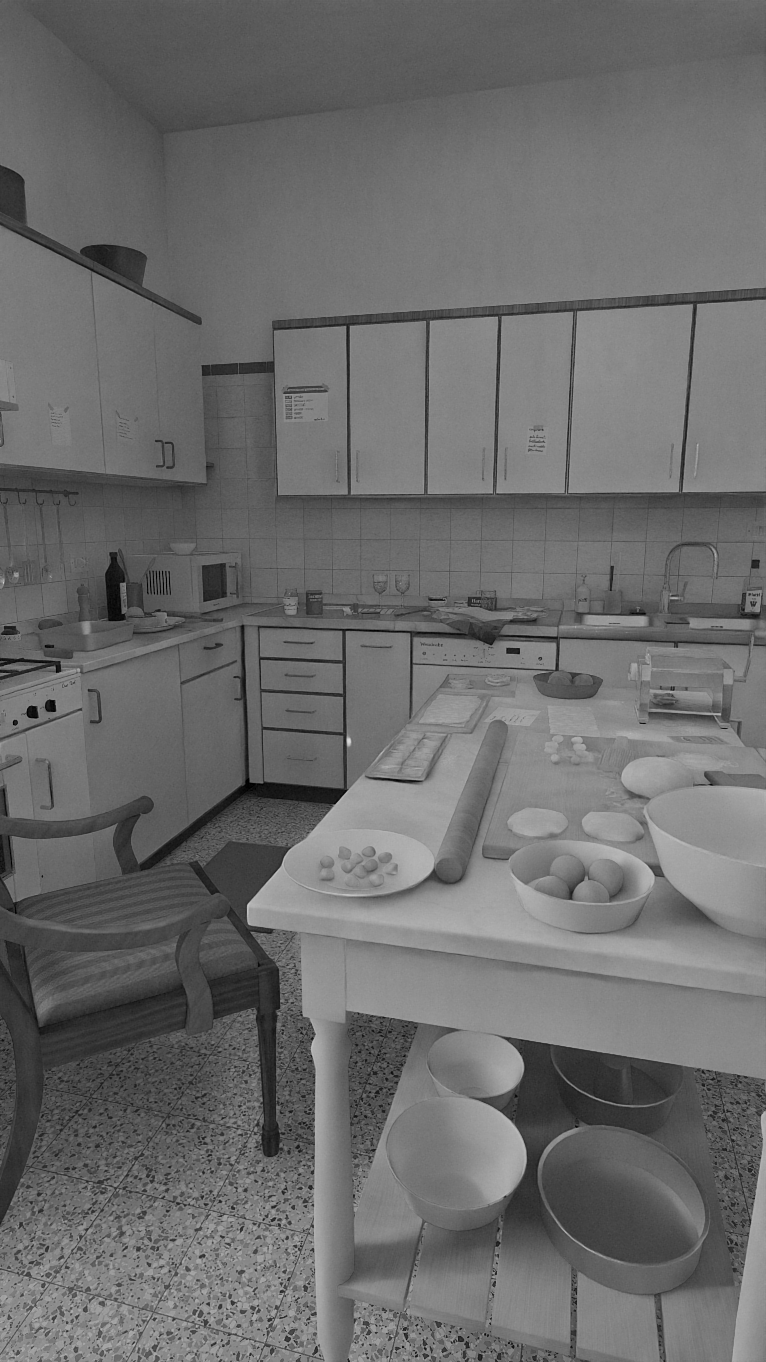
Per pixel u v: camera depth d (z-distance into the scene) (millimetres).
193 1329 1256
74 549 3198
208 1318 1273
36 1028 1310
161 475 3197
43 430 2494
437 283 3498
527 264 3389
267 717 3484
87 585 3295
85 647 2522
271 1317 1275
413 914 906
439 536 3724
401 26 2871
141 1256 1380
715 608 3452
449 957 932
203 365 3844
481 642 3169
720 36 2928
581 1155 1289
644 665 1755
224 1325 1262
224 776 3333
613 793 1251
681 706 1920
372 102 3393
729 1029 862
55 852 2242
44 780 2179
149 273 3626
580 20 2835
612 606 3489
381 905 927
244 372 3799
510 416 3214
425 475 3350
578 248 3327
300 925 917
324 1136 1039
